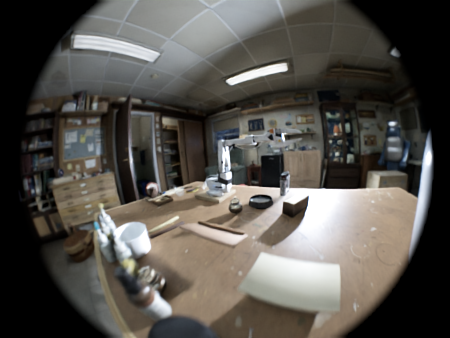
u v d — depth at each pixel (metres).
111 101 1.492
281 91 2.422
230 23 0.696
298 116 2.389
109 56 0.629
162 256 0.201
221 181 0.536
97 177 1.034
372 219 0.156
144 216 0.381
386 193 0.211
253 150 3.180
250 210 0.411
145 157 3.072
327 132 1.794
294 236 0.235
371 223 0.147
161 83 1.724
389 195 0.186
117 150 1.667
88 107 1.009
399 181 0.348
